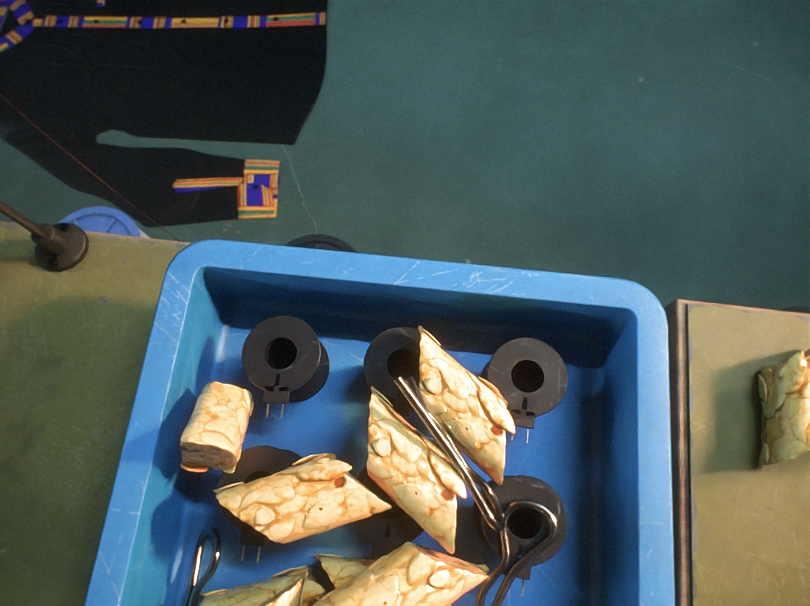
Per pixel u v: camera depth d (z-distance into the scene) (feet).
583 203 3.837
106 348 1.118
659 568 0.802
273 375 0.935
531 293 0.920
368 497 0.804
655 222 3.793
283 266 0.937
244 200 3.844
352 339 1.079
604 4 4.313
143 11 4.305
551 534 0.848
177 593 0.955
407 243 3.763
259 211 3.824
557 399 0.920
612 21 4.267
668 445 0.851
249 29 4.254
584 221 3.799
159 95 4.087
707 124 4.006
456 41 4.226
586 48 4.199
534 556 0.841
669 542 0.812
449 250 3.747
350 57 4.192
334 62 4.180
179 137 3.998
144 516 0.843
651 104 4.057
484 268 0.933
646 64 4.155
